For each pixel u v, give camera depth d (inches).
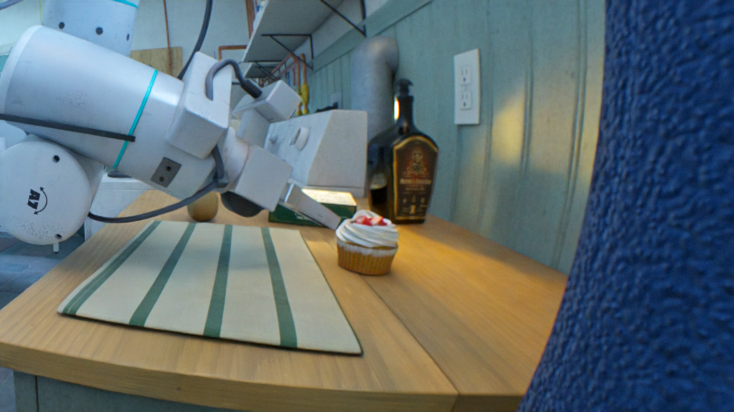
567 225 7.03
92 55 11.29
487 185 12.32
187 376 7.49
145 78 11.06
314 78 46.65
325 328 7.72
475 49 11.77
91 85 11.11
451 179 15.88
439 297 8.16
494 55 10.47
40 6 141.77
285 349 7.64
